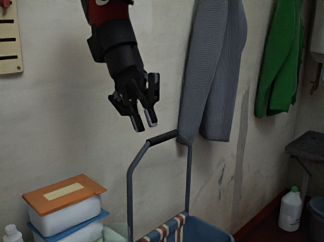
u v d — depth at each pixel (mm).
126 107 679
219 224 1761
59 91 864
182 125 1243
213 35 1103
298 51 1562
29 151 838
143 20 1025
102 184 1055
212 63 1122
